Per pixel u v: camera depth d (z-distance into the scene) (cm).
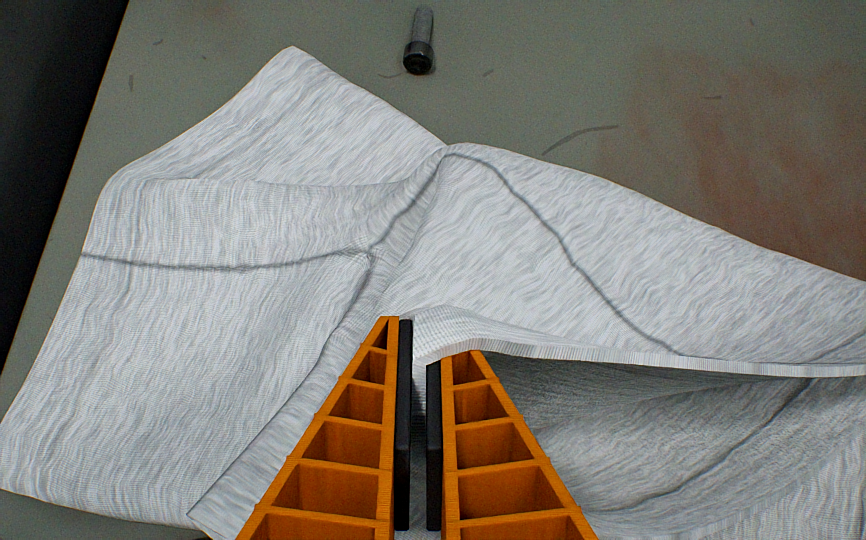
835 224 30.3
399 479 12.8
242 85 32.5
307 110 30.9
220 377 26.4
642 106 32.3
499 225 25.1
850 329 24.1
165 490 24.2
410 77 32.7
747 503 20.9
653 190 30.9
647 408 24.6
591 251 26.0
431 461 12.6
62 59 33.3
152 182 29.0
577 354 15.4
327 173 30.3
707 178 31.1
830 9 34.4
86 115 34.3
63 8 33.4
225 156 30.7
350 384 13.6
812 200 30.8
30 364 27.9
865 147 31.7
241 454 23.6
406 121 30.6
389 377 13.7
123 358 27.5
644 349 24.8
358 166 30.3
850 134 32.0
